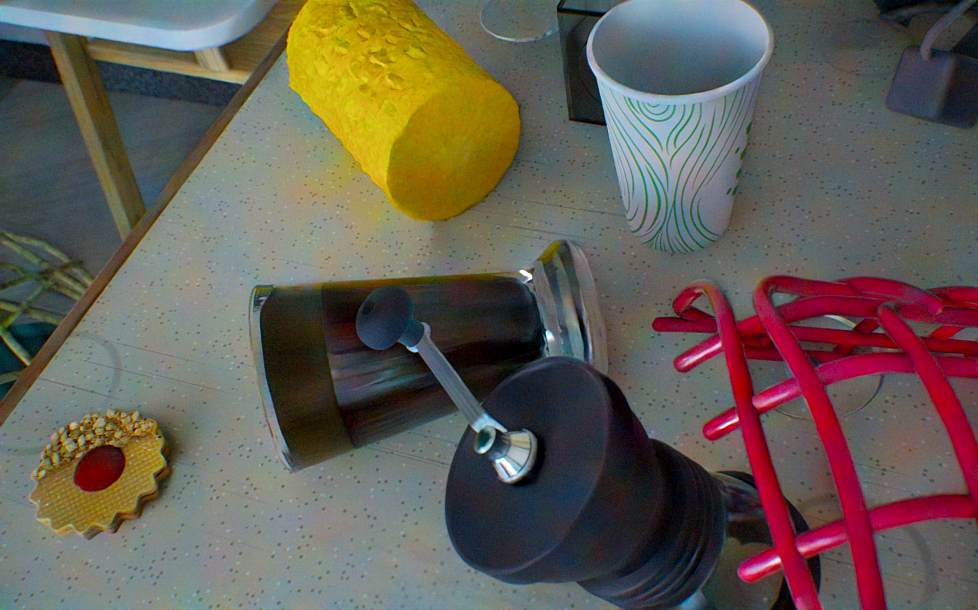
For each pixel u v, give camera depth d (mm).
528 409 301
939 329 377
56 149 1864
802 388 249
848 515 225
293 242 527
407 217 526
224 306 505
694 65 461
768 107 539
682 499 299
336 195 546
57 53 1020
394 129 464
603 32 432
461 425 436
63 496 433
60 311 1584
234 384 471
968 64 326
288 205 547
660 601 303
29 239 1086
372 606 388
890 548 372
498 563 277
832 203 487
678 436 416
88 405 476
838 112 528
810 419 410
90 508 427
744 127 423
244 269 520
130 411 470
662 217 459
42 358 501
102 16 687
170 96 1901
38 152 1867
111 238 1678
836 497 388
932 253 458
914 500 222
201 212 554
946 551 368
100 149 1104
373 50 492
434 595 387
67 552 425
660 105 396
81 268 1098
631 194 461
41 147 1875
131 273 531
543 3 634
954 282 446
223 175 572
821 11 586
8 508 444
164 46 680
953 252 457
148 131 1857
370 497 420
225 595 401
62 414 475
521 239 503
